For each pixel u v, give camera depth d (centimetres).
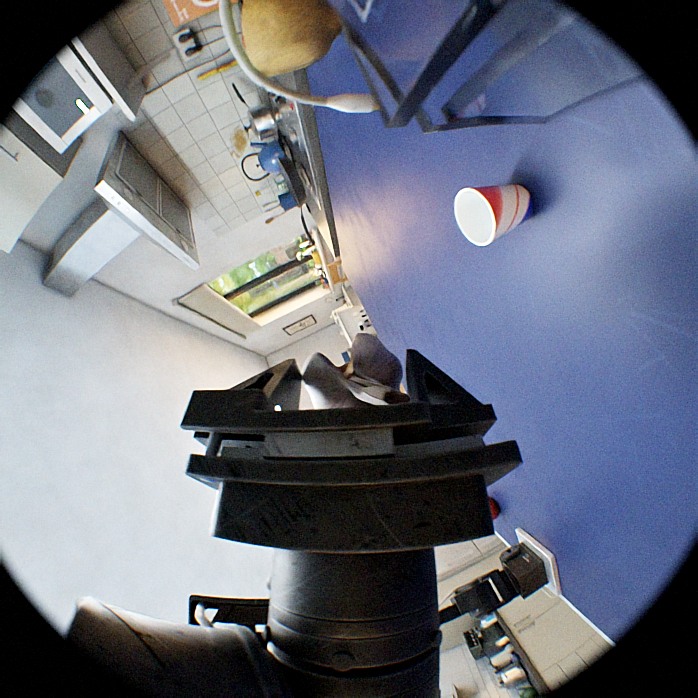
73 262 84.2
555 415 23.3
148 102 58.2
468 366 43.4
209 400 8.5
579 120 7.5
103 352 118.3
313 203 127.0
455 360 48.3
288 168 90.5
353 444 7.0
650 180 5.4
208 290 210.4
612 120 5.4
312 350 467.3
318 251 251.4
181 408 178.8
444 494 5.7
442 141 21.3
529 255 19.2
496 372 34.4
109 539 64.9
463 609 28.5
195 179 111.6
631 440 12.2
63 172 43.3
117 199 60.4
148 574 70.9
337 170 60.1
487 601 27.9
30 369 61.5
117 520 76.1
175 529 108.5
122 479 94.0
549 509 28.0
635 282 9.6
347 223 80.1
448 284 37.8
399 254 51.6
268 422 7.6
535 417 27.6
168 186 104.7
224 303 244.3
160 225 86.9
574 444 20.6
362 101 10.1
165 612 61.3
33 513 35.5
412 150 27.2
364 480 6.0
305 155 82.8
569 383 19.7
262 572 151.3
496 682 58.5
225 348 316.8
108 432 100.0
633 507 11.2
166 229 91.7
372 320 125.2
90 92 25.6
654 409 9.6
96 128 52.1
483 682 65.0
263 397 8.7
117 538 69.4
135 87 42.5
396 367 13.5
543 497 29.4
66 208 72.3
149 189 81.8
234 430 7.7
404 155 29.5
